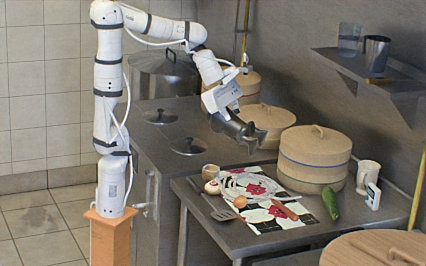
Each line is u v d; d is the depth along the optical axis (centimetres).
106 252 260.6
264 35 366.9
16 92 409.5
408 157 278.0
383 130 289.8
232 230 257.5
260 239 253.4
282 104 358.4
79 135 436.6
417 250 242.1
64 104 424.7
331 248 239.4
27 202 423.6
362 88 299.1
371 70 270.1
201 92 393.6
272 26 358.8
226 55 407.8
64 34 408.3
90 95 429.5
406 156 279.0
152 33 240.5
